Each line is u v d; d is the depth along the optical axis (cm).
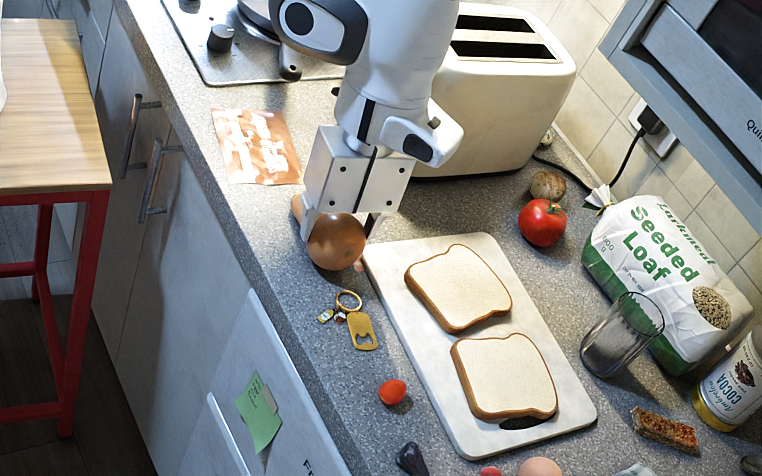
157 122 122.6
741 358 97.2
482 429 88.6
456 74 100.1
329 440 88.8
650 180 121.1
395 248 102.0
